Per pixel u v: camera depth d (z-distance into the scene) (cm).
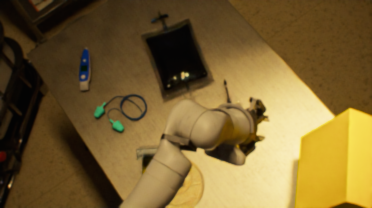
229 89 184.0
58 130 288.0
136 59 193.3
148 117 184.2
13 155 279.5
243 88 183.4
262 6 299.2
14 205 275.7
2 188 267.6
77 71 194.7
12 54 267.1
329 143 150.9
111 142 182.7
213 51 190.2
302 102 178.7
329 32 287.7
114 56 194.9
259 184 170.5
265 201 168.2
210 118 103.6
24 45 311.1
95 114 184.6
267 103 180.2
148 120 183.8
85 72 190.6
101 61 194.9
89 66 191.5
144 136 181.8
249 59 187.2
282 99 180.0
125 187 176.1
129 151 180.6
